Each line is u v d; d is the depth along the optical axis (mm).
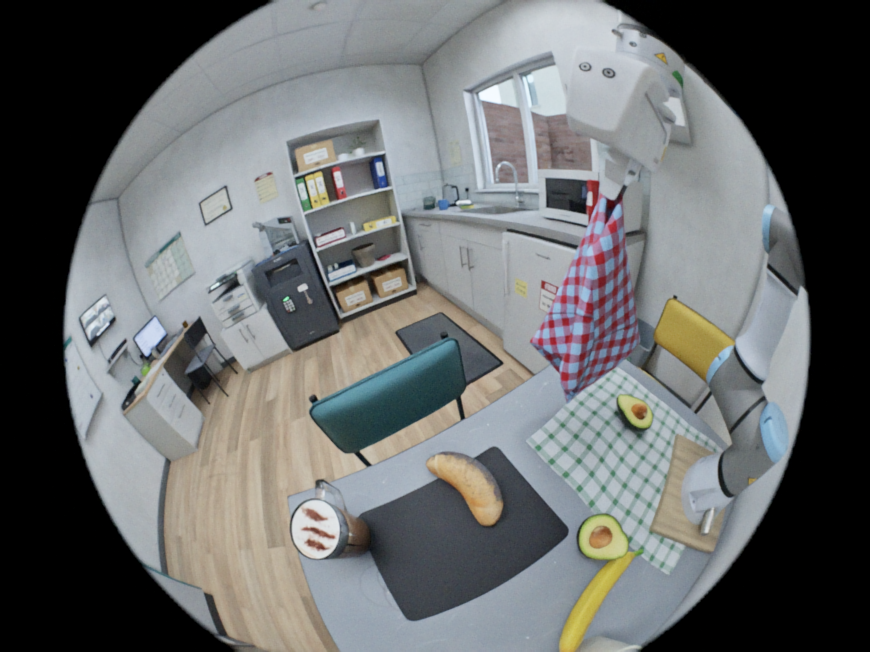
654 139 70
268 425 1281
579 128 73
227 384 1727
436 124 1789
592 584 108
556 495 254
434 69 1214
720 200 264
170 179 676
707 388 586
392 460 352
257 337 1700
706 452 163
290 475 972
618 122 51
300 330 1906
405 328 1992
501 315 1463
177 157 592
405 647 81
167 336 1367
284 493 874
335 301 2168
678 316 459
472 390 1344
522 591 146
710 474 103
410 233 2333
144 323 982
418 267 2555
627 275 172
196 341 1289
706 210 372
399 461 349
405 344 1811
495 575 175
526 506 251
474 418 400
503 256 1081
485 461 325
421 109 1661
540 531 214
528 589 146
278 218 1544
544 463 302
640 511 174
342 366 1711
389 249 2416
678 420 257
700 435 204
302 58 594
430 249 2046
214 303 1338
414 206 2299
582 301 189
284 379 1678
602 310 182
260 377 1747
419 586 173
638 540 137
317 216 1861
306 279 1721
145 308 1011
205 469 902
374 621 120
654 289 856
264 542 600
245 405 1459
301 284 1718
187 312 1475
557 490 259
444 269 1961
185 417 1038
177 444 879
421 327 1965
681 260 632
